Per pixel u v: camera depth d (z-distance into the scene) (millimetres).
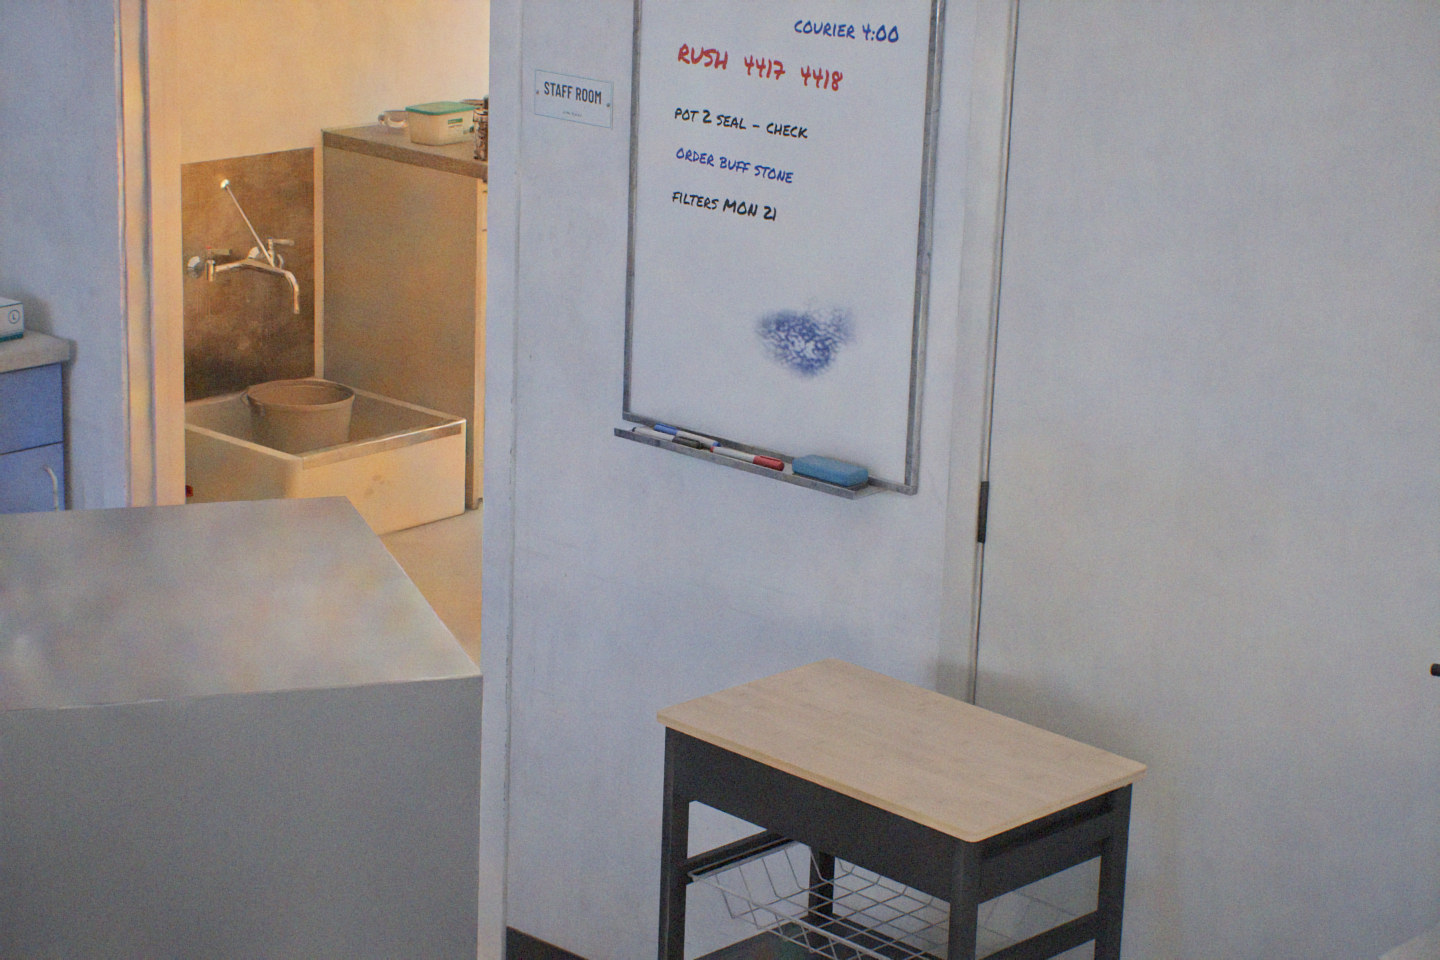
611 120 4858
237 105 8043
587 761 5165
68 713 2825
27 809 2839
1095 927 4199
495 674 5258
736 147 4684
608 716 5112
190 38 7887
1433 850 4122
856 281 4576
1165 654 4347
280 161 8185
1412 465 4036
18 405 5838
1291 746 4237
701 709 4291
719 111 4693
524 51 4961
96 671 2914
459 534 7937
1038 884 4574
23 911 2864
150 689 2872
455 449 8034
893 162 4490
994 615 4536
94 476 5923
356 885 2960
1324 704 4190
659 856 5092
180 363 5876
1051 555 4447
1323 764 4209
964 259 4434
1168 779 4383
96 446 5902
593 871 5203
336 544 3323
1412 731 4109
